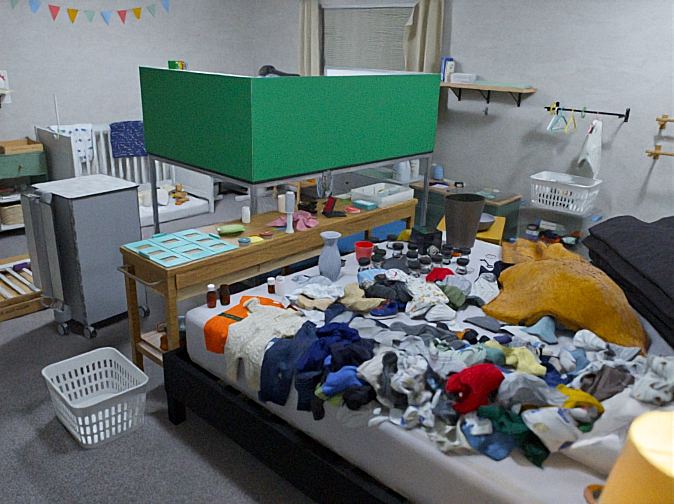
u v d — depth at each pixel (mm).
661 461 1116
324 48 6298
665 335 2368
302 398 2012
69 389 2806
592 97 4500
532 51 4733
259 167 3534
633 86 4288
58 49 5380
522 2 4698
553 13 4555
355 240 4655
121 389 2877
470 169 5367
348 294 2637
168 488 2335
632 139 4375
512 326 2482
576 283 2451
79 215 3232
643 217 4447
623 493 982
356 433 1947
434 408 1799
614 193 4551
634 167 4410
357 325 2375
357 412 1919
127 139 5923
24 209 3316
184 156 4004
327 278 2832
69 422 2583
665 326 2427
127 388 2825
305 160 3796
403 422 1836
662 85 4160
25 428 2660
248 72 7032
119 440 2603
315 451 2034
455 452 1721
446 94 5359
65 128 5423
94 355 2867
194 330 2525
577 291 2426
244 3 6744
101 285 3447
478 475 1648
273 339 2248
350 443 1980
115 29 5721
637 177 4412
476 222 3424
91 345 3393
